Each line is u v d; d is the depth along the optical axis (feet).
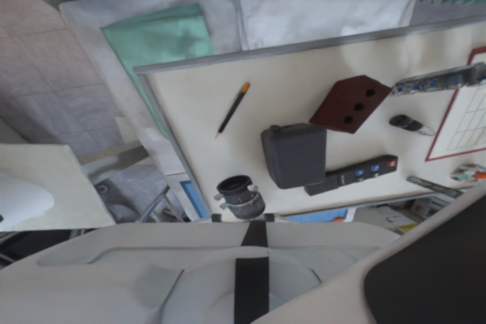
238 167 0.905
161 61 1.235
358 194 1.126
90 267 0.166
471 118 0.850
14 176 1.138
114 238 0.287
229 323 0.166
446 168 1.062
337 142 0.873
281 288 0.174
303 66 0.656
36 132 3.303
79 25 1.104
